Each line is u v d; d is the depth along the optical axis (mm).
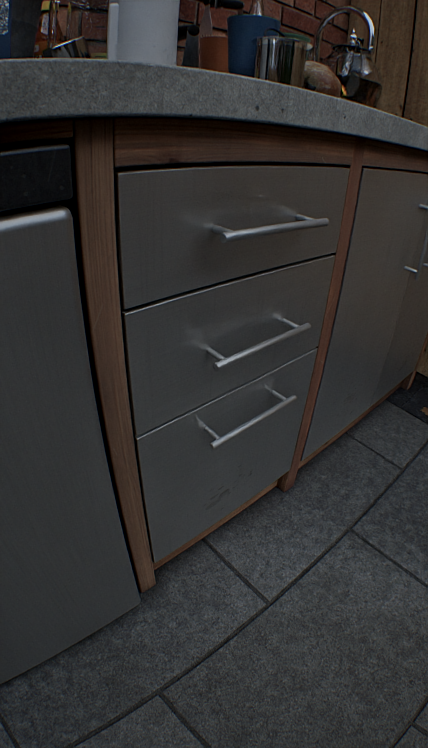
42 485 413
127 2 355
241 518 963
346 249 700
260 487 906
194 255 466
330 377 892
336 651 675
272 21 461
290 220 555
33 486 404
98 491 482
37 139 287
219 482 759
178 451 621
